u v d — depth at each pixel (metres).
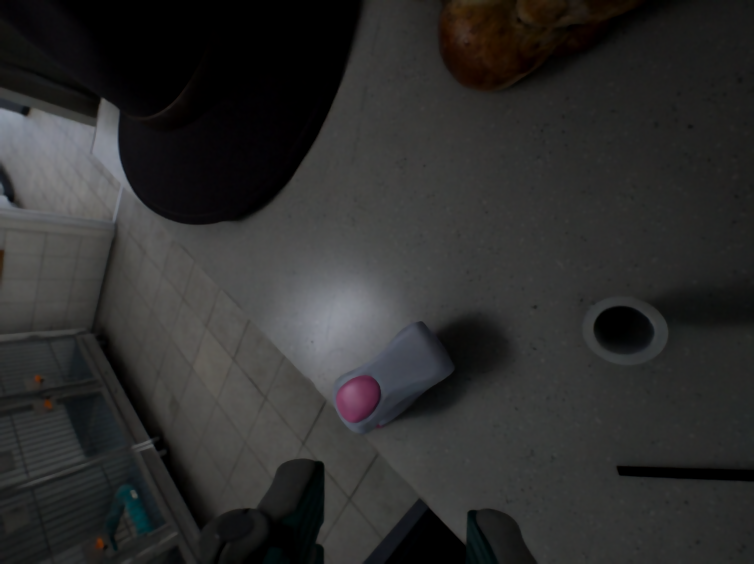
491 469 0.209
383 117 0.251
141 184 0.372
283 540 0.077
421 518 0.611
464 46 0.181
